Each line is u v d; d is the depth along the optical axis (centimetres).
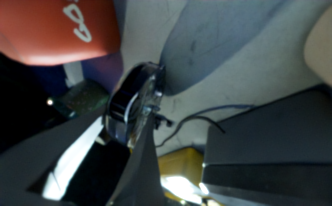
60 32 9.3
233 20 9.5
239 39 10.2
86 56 12.4
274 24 8.7
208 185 12.5
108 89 24.8
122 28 13.9
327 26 6.5
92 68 21.9
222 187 11.1
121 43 15.4
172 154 32.6
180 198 91.1
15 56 8.5
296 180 7.5
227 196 10.8
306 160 7.8
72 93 20.7
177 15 10.8
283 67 10.3
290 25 8.5
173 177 26.3
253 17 8.9
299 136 8.8
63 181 8.5
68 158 6.8
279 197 7.8
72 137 6.5
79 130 6.9
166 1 10.4
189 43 12.0
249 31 9.6
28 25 7.7
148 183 6.9
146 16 11.9
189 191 29.6
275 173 8.6
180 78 15.5
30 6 7.5
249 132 12.4
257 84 12.2
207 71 13.3
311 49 7.5
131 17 12.6
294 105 10.5
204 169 14.2
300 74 10.2
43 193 6.4
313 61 7.5
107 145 395.1
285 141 9.3
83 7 10.0
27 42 8.1
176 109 20.3
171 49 13.2
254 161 10.3
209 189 12.4
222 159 13.0
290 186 7.6
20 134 267.0
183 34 11.7
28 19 7.6
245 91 13.2
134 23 12.9
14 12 7.1
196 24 10.7
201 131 21.8
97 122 8.4
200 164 25.4
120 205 7.6
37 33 8.3
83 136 7.1
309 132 8.5
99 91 23.7
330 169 6.7
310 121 8.9
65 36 9.7
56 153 5.6
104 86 24.6
